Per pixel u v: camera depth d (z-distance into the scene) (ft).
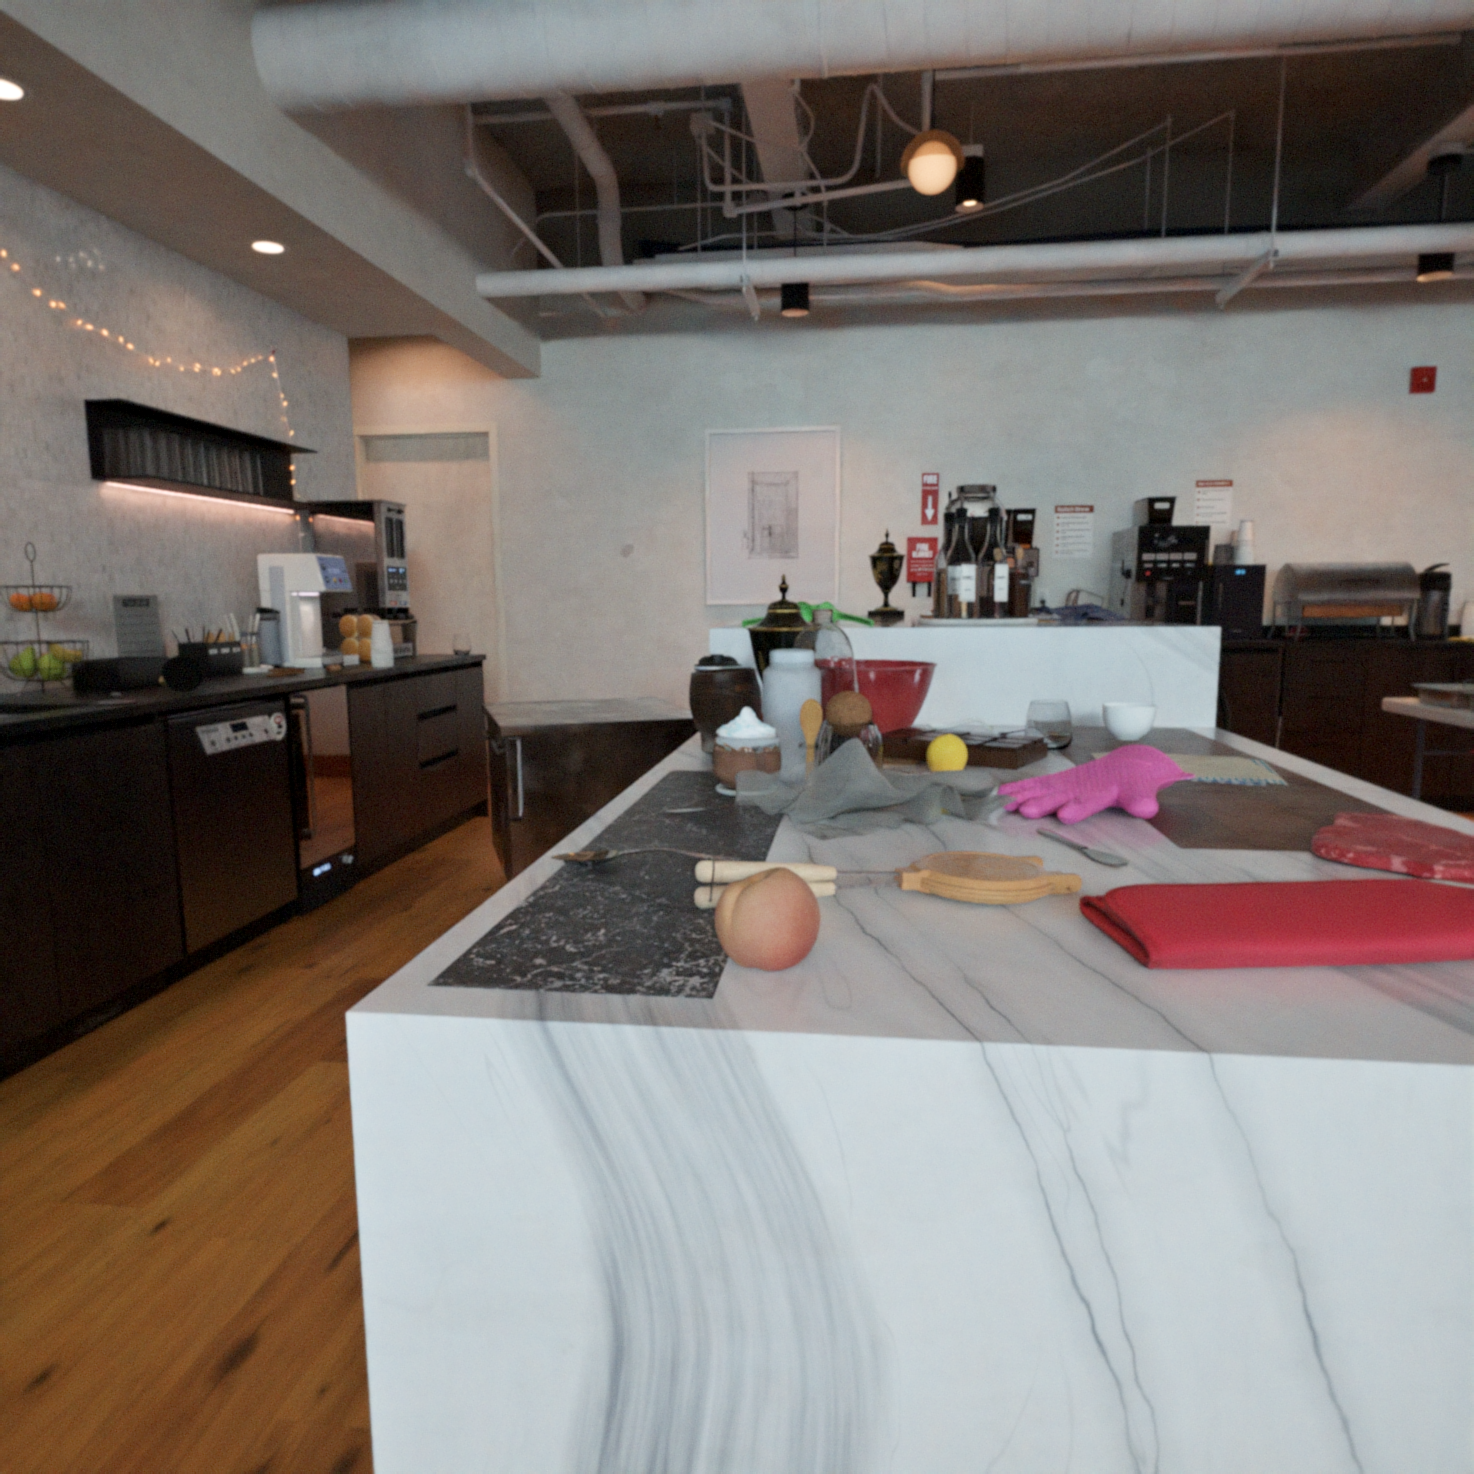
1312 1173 2.112
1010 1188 2.202
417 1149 2.376
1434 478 18.499
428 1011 2.350
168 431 12.749
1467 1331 2.117
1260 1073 2.097
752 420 19.915
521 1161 2.345
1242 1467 2.222
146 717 9.588
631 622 20.788
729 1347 2.343
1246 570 17.719
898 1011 2.332
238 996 9.842
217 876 10.436
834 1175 2.250
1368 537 18.779
